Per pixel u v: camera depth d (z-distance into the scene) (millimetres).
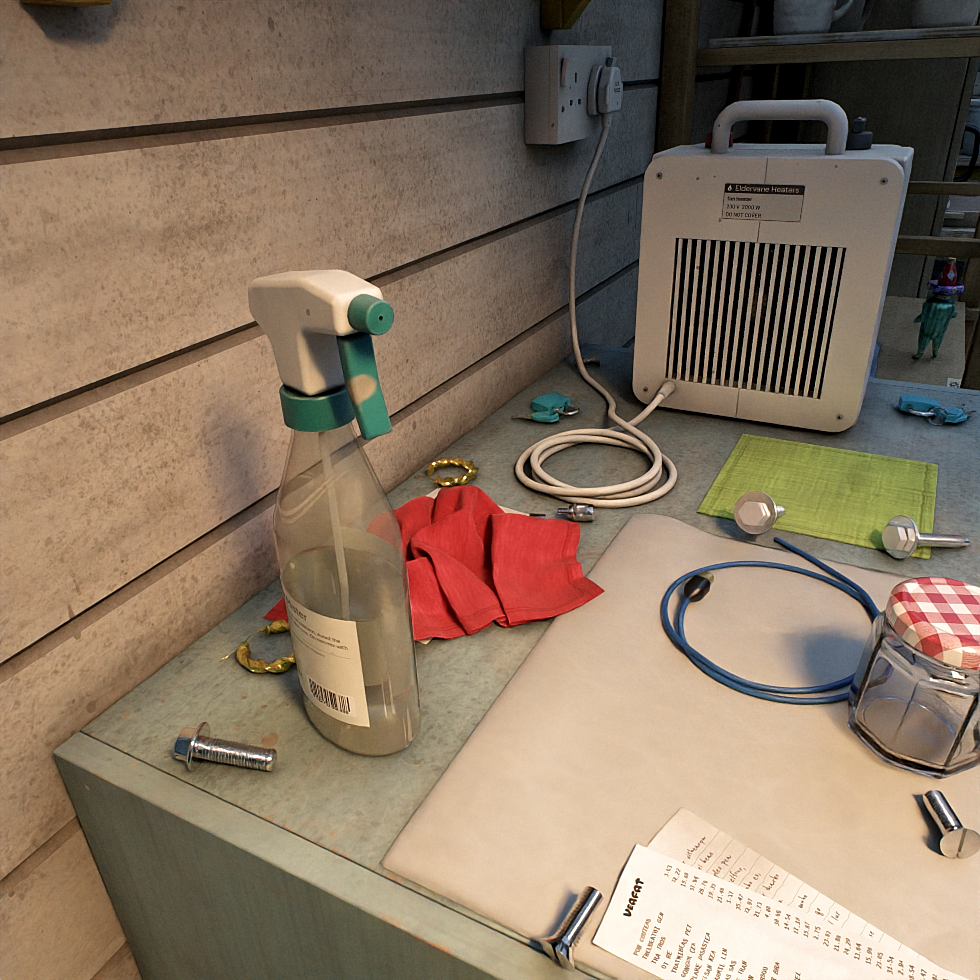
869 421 803
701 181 724
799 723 442
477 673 488
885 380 902
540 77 772
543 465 739
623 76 1008
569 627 525
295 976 420
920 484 680
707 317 795
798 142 1720
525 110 792
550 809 397
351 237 593
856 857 367
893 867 362
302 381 349
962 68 1599
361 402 331
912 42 1008
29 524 408
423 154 654
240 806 405
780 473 706
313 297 317
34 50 365
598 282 1072
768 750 426
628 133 1063
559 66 763
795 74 1655
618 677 480
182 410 482
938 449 741
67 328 406
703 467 724
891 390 874
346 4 540
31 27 362
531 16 769
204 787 417
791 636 509
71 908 481
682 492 684
